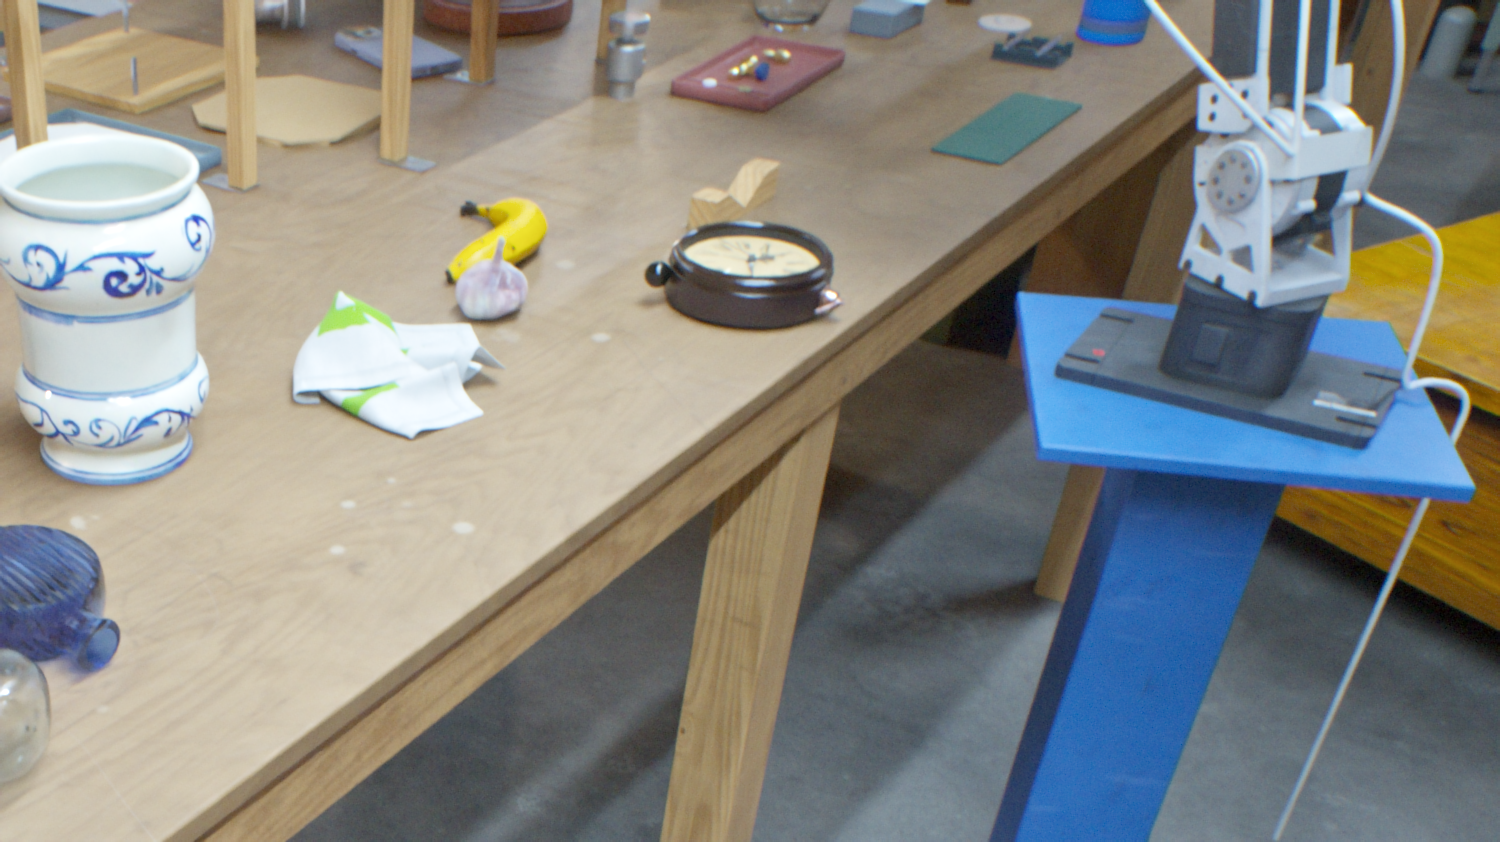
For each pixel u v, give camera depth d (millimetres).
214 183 1693
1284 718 2488
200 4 2179
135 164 1210
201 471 1259
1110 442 1234
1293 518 2703
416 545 1174
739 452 1380
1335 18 1189
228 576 1149
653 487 1256
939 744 2458
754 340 1407
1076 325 1382
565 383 1355
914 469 3062
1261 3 1170
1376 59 3084
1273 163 1184
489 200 1652
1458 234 2738
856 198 1638
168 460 1255
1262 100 1181
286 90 1889
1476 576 2479
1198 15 2059
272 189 1686
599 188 1670
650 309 1457
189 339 1213
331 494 1229
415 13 2130
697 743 1758
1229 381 1264
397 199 1659
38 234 1128
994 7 2101
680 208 1627
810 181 1673
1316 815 2323
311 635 1094
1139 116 1827
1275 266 1248
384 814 2364
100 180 1234
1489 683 2543
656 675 2600
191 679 1060
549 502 1215
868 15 2010
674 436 1285
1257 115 1185
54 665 1074
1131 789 1476
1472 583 2487
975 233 1575
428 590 1131
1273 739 2451
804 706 2533
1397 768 2396
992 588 2763
